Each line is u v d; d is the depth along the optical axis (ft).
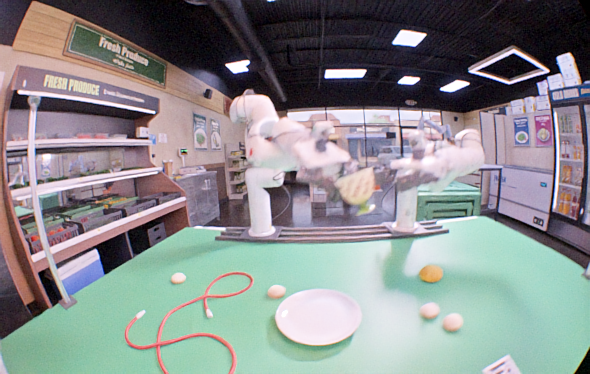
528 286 0.868
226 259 2.529
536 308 0.583
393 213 11.170
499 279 1.206
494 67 13.166
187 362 0.938
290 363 1.000
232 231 3.395
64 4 2.148
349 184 1.101
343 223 10.384
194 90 12.458
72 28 3.023
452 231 2.614
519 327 0.570
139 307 1.410
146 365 0.812
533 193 5.041
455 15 8.159
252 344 1.174
